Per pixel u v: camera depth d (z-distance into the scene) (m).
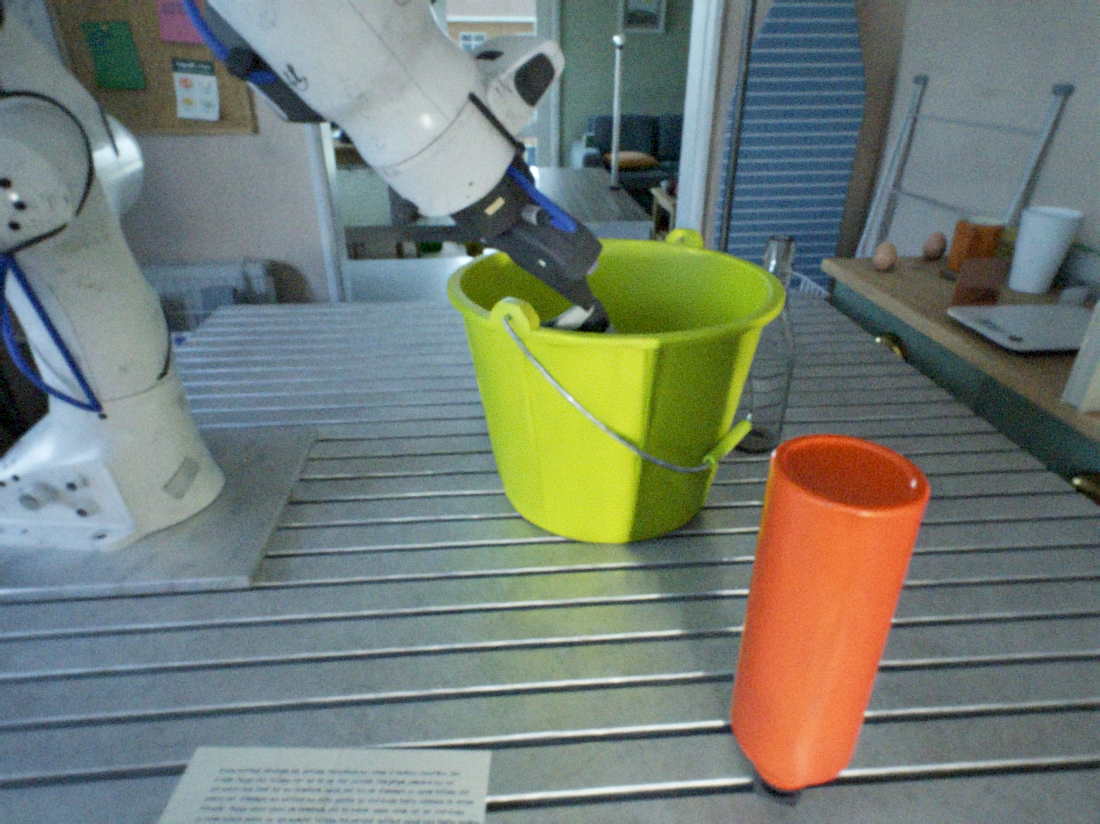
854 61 1.852
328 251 2.023
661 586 0.652
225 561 0.661
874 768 0.490
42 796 0.472
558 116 5.763
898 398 1.003
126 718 0.531
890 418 0.954
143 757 0.497
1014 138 1.559
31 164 0.505
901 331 1.252
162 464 0.696
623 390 0.589
